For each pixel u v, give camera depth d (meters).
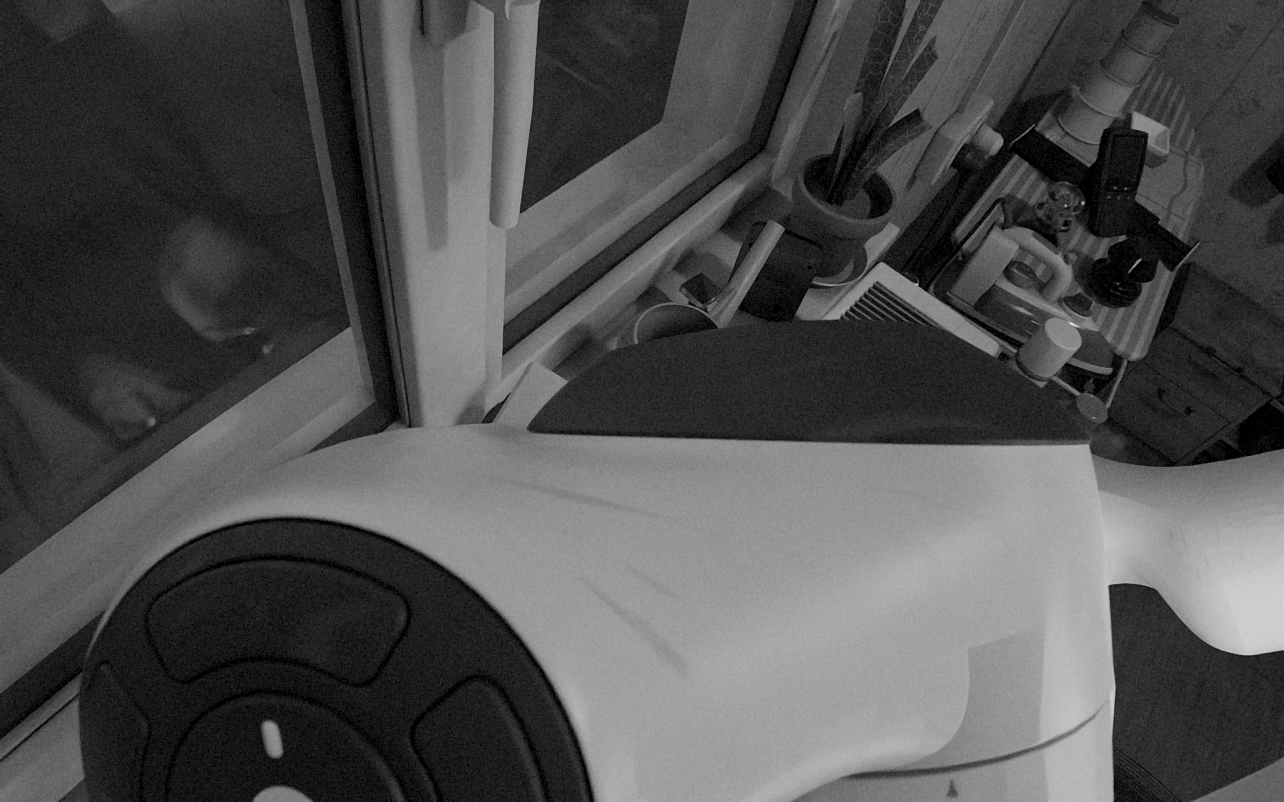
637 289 0.803
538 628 0.081
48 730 0.409
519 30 0.295
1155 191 1.427
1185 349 1.878
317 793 0.079
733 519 0.105
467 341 0.522
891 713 0.103
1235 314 1.908
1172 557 0.393
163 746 0.082
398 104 0.337
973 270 1.094
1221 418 1.910
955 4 0.738
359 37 0.321
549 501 0.099
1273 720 1.700
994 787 0.110
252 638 0.080
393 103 0.335
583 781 0.078
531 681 0.079
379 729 0.078
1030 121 2.116
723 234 0.910
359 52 0.327
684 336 0.140
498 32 0.298
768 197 0.964
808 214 0.810
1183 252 1.285
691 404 0.126
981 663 0.111
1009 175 1.366
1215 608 0.374
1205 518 0.385
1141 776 1.575
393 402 0.551
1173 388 1.958
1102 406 0.736
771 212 0.948
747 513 0.106
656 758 0.084
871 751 0.103
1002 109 1.581
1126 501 0.421
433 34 0.316
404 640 0.079
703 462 0.118
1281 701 1.734
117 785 0.083
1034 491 0.118
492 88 0.417
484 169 0.419
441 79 0.349
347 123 0.359
